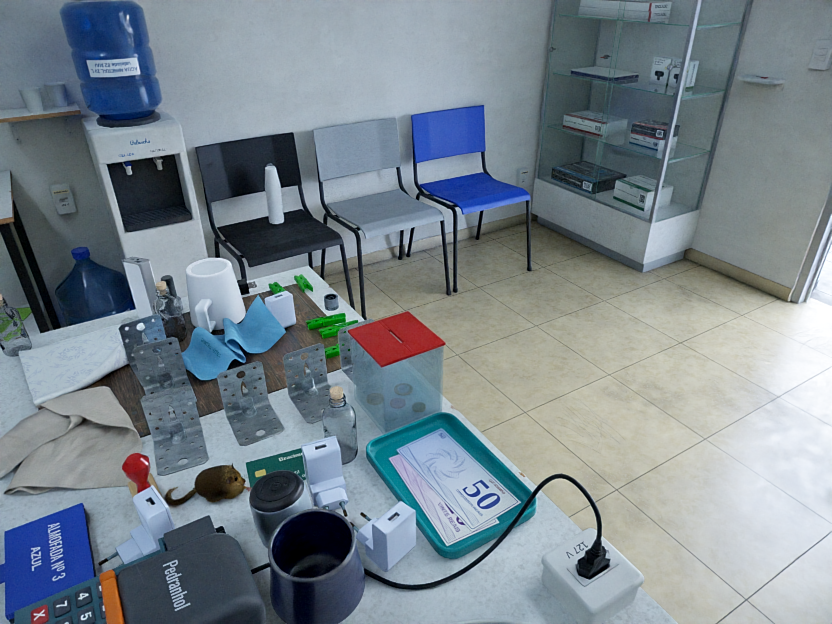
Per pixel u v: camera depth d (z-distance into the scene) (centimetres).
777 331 270.8
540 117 354.3
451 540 61.6
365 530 61.2
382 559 58.1
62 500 67.3
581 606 52.7
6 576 57.3
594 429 215.5
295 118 277.3
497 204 295.5
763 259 299.5
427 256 343.5
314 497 65.6
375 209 287.3
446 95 314.1
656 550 171.1
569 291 305.5
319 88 277.0
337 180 302.7
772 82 264.5
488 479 68.7
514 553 60.7
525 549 61.1
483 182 321.8
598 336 268.7
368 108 294.2
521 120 347.8
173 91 245.6
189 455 73.0
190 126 255.0
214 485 66.4
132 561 54.6
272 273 306.6
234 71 254.5
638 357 254.2
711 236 321.0
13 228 237.2
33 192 235.4
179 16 235.0
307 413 79.6
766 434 212.3
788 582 161.9
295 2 255.1
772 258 295.4
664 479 194.5
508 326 276.9
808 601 157.0
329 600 51.4
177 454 73.2
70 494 68.1
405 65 294.4
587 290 306.2
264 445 74.7
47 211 240.8
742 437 211.1
